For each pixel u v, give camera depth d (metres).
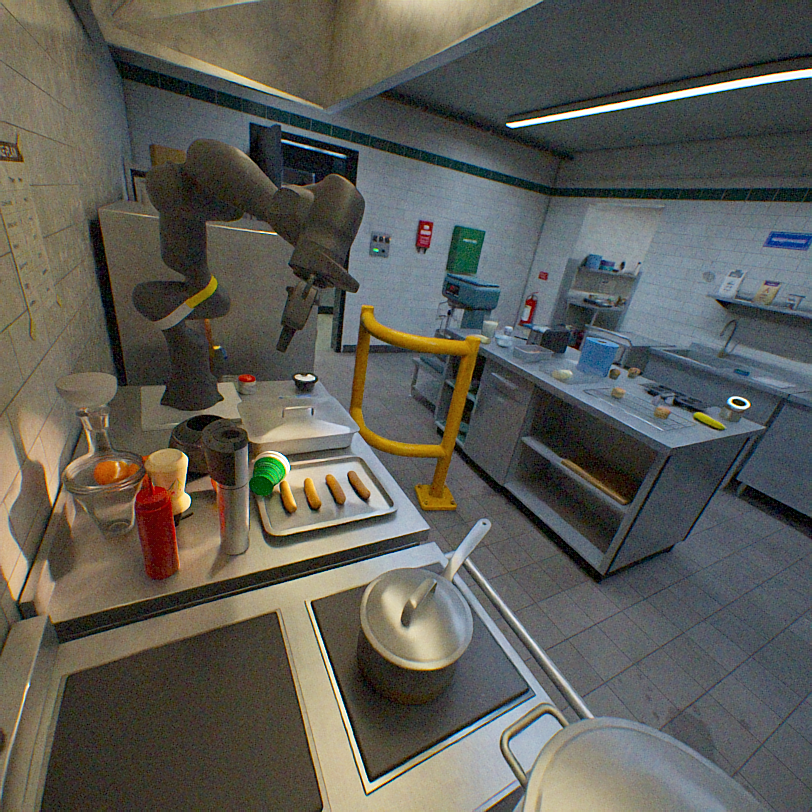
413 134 4.125
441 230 4.760
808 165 3.122
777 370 3.355
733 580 2.276
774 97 2.669
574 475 2.126
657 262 4.141
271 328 1.715
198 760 0.501
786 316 3.296
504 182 4.845
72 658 0.594
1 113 0.702
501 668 0.668
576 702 0.663
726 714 1.569
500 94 3.437
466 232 4.758
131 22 1.769
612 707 1.521
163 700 0.552
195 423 1.055
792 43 2.028
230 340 1.660
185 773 0.488
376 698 0.596
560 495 2.574
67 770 0.475
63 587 0.678
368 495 1.006
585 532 2.267
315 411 1.264
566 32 2.314
